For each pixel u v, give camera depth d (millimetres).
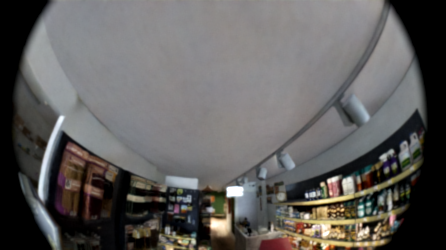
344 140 1176
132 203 1054
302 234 1109
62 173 298
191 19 322
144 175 1716
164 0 249
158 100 660
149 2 242
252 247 1645
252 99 656
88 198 433
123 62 428
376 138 618
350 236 348
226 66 491
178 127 909
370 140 713
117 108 705
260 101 667
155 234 1270
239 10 295
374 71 318
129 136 1085
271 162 1810
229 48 421
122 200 984
